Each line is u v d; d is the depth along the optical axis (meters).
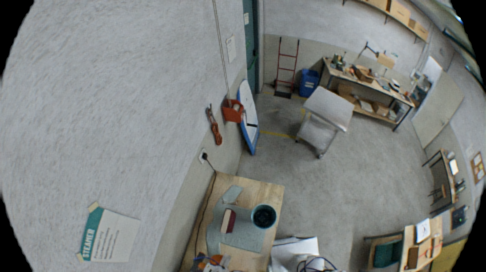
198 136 0.817
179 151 0.653
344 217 1.425
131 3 0.204
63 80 0.117
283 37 2.240
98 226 0.219
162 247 0.531
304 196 1.701
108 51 0.216
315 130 2.034
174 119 0.579
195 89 0.691
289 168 1.967
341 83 2.544
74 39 0.105
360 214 1.386
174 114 0.572
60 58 0.089
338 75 1.835
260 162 2.065
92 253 0.160
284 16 1.898
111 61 0.237
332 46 2.021
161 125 0.505
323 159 1.989
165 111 0.513
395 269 0.582
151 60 0.377
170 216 0.613
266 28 2.186
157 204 0.517
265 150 2.177
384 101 2.307
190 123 0.711
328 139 1.916
